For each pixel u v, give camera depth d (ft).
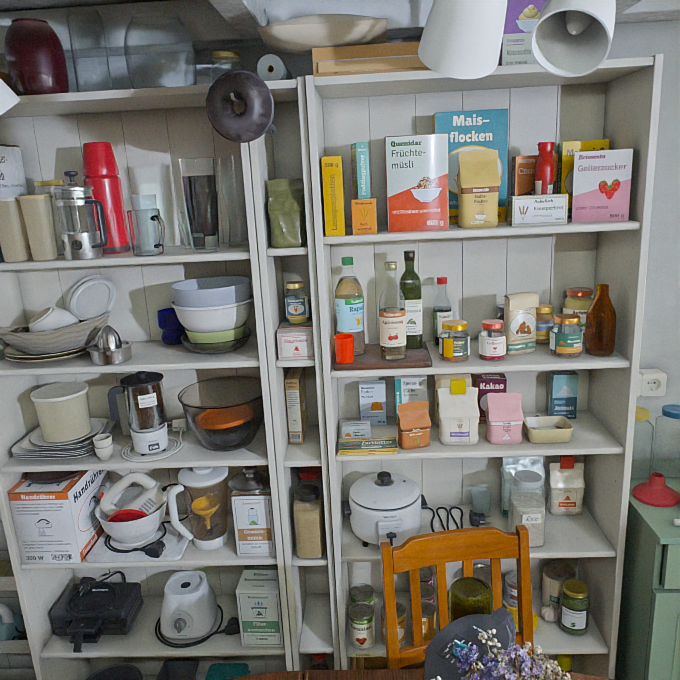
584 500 6.427
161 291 6.083
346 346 5.267
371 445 5.528
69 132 5.722
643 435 6.370
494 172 4.992
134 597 6.563
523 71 4.588
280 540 5.728
